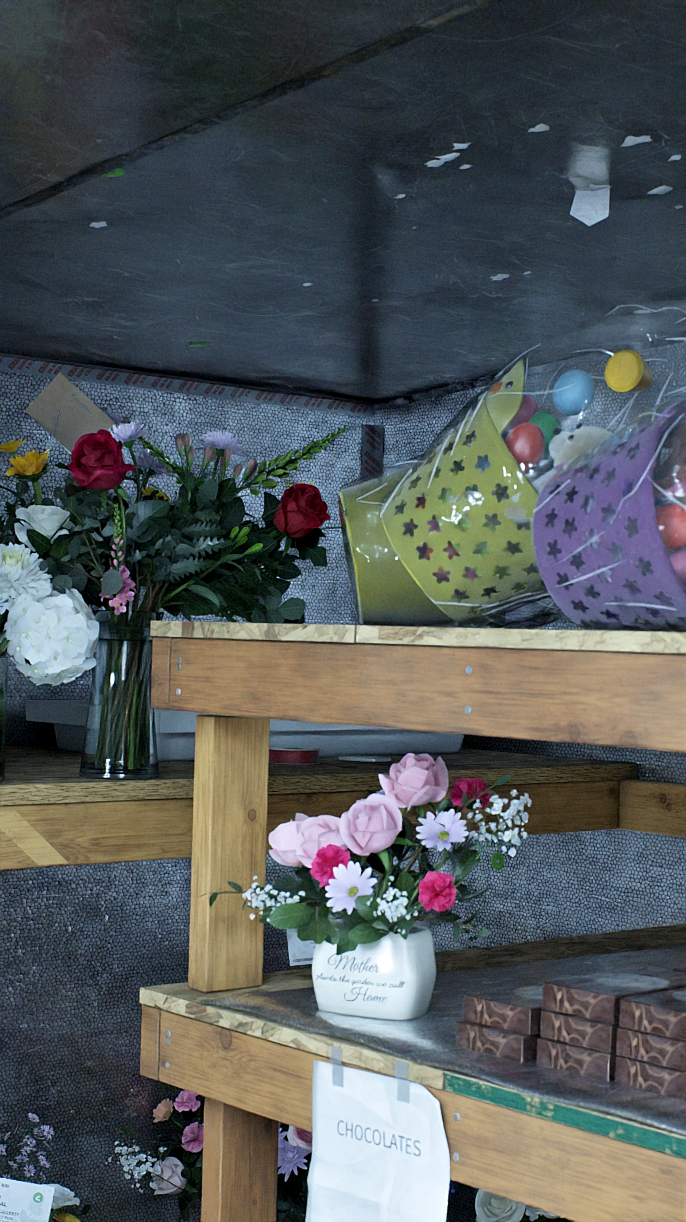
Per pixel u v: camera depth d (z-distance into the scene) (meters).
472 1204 3.754
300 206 2.576
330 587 3.971
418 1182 1.975
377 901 2.091
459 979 2.456
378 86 2.116
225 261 2.852
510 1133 1.884
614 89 2.145
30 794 2.646
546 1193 1.845
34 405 2.949
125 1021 3.651
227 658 2.255
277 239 2.736
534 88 2.135
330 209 2.592
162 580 2.829
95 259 2.829
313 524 2.989
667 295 3.145
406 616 2.414
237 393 3.807
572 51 2.021
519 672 1.893
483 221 2.671
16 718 3.492
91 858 2.716
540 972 2.524
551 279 3.013
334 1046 2.082
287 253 2.814
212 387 3.767
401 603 2.391
